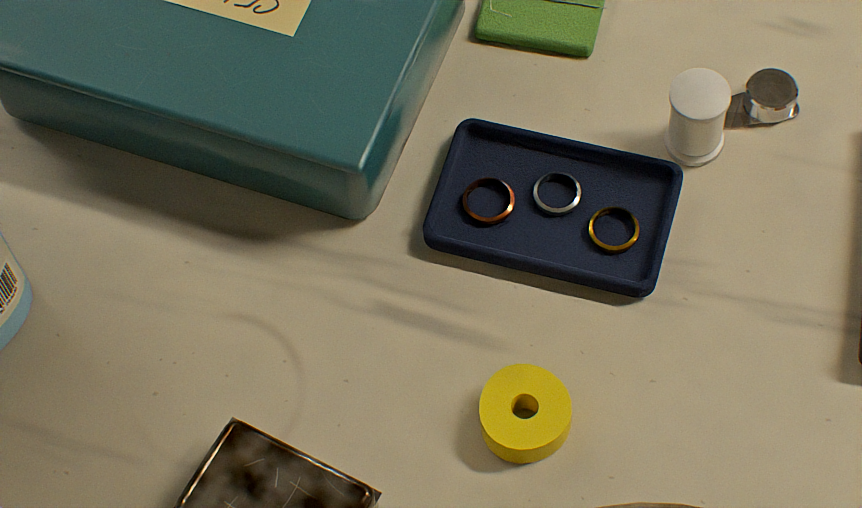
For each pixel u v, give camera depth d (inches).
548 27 32.19
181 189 31.25
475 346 29.30
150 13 30.44
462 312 29.65
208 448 28.65
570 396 28.73
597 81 31.89
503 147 31.10
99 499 28.31
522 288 29.81
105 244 30.76
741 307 29.37
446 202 30.56
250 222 30.81
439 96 31.94
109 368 29.51
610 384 28.80
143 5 30.54
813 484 27.70
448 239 29.85
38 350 29.77
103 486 28.42
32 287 30.40
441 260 30.18
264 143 28.99
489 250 29.69
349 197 29.75
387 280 30.05
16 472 28.64
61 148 31.86
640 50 32.19
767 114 30.86
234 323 29.80
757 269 29.72
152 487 28.36
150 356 29.58
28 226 31.05
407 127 30.92
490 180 30.59
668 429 28.33
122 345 29.72
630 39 32.33
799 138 31.01
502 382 28.24
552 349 29.19
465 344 29.33
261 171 30.09
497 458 28.25
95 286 30.34
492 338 29.36
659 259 29.41
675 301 29.51
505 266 29.88
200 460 28.55
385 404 28.86
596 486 27.91
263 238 30.63
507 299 29.72
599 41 32.35
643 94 31.69
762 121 31.10
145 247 30.68
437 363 29.19
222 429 28.81
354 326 29.63
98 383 29.38
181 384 29.27
